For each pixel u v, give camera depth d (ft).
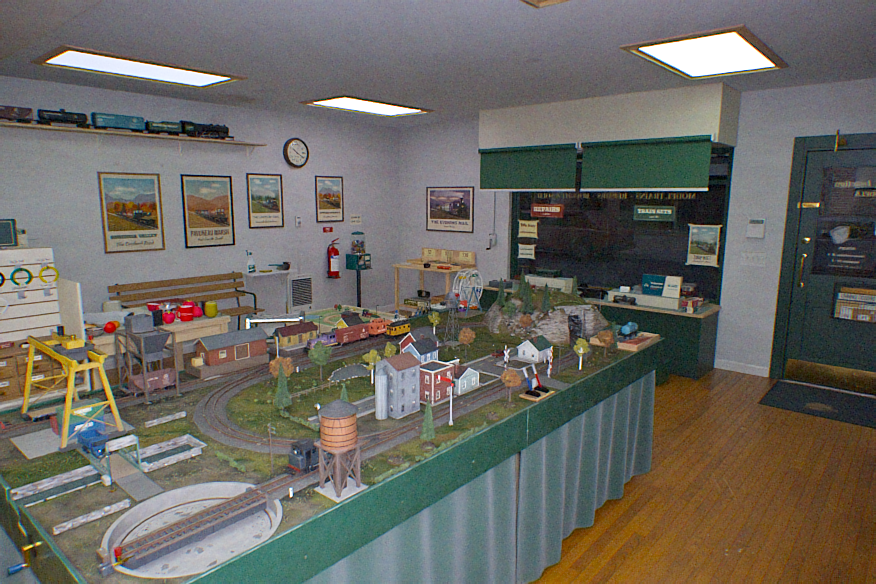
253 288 21.722
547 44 11.882
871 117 15.206
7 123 14.910
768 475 11.370
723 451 12.436
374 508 5.279
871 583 8.195
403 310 27.631
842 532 9.443
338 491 5.108
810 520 9.790
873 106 15.151
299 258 23.158
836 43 11.702
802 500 10.436
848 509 10.141
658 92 16.770
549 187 19.441
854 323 16.029
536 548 7.935
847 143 15.344
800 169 16.343
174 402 7.479
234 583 4.223
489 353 9.886
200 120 19.445
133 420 6.876
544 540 8.167
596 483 9.282
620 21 10.304
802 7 9.502
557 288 20.278
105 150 17.346
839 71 14.285
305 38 11.513
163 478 5.472
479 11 9.784
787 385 16.784
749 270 17.591
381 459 5.887
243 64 13.823
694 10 9.680
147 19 10.315
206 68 14.277
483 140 21.060
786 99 16.411
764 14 9.874
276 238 22.236
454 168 24.674
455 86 16.463
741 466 11.746
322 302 24.306
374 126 25.386
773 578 8.293
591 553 8.855
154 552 4.377
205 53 12.768
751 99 16.989
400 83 16.062
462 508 6.621
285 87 16.735
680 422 14.029
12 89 15.460
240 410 7.211
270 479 5.462
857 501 10.410
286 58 13.198
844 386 16.346
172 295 19.095
